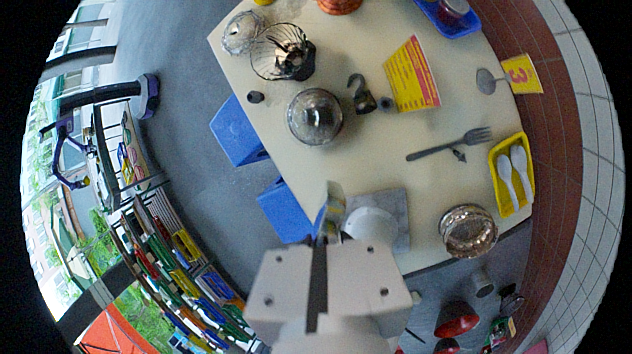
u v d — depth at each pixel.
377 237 0.331
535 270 0.298
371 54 0.312
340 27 0.303
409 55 0.212
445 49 0.261
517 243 0.336
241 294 2.179
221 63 0.396
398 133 0.356
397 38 0.283
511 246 0.346
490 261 0.382
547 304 0.174
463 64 0.260
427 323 0.534
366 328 0.085
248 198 1.470
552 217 0.217
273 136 0.432
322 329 0.081
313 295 0.107
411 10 0.246
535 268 0.299
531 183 0.261
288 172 0.455
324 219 0.201
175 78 1.271
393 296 0.103
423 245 0.426
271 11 0.316
